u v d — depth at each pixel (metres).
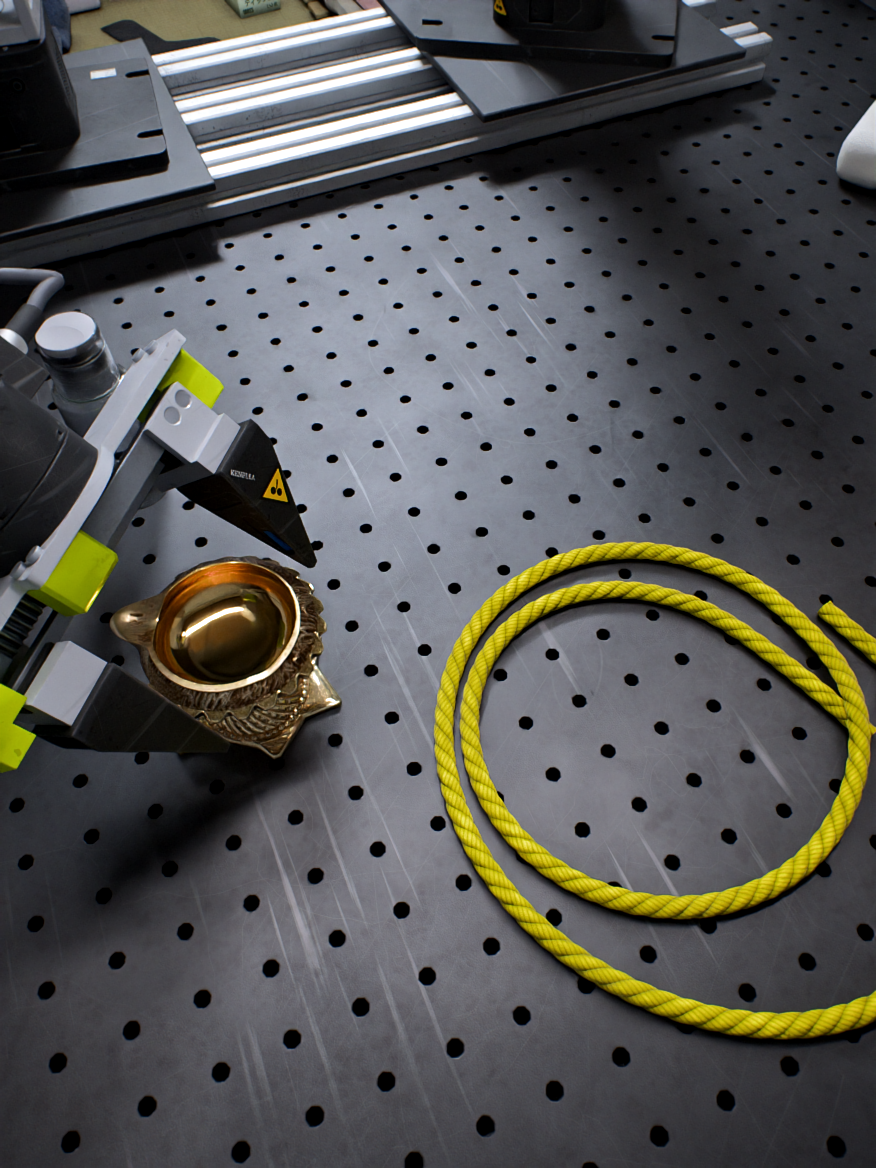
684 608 0.394
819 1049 0.299
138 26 2.296
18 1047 0.304
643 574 0.411
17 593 0.271
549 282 0.533
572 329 0.508
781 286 0.526
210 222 0.574
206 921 0.327
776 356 0.492
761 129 0.624
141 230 0.558
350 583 0.411
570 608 0.401
